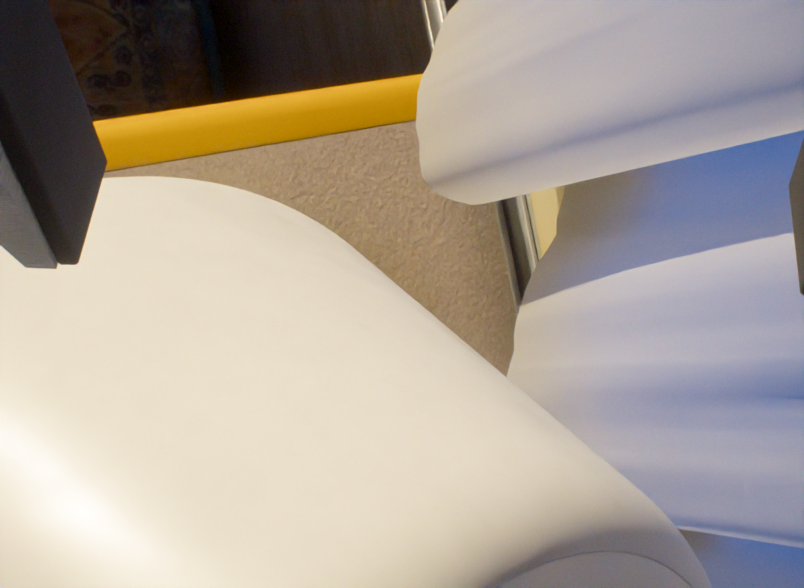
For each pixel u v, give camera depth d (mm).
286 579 157
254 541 162
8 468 174
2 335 192
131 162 527
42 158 105
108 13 802
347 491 168
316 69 782
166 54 825
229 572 159
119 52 807
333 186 575
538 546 171
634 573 186
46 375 185
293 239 238
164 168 533
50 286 201
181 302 200
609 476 196
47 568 163
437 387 196
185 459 172
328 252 241
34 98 103
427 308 599
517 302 645
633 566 186
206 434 176
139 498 168
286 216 253
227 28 872
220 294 205
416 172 599
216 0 876
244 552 160
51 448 175
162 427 177
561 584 173
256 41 840
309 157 570
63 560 164
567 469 187
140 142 530
